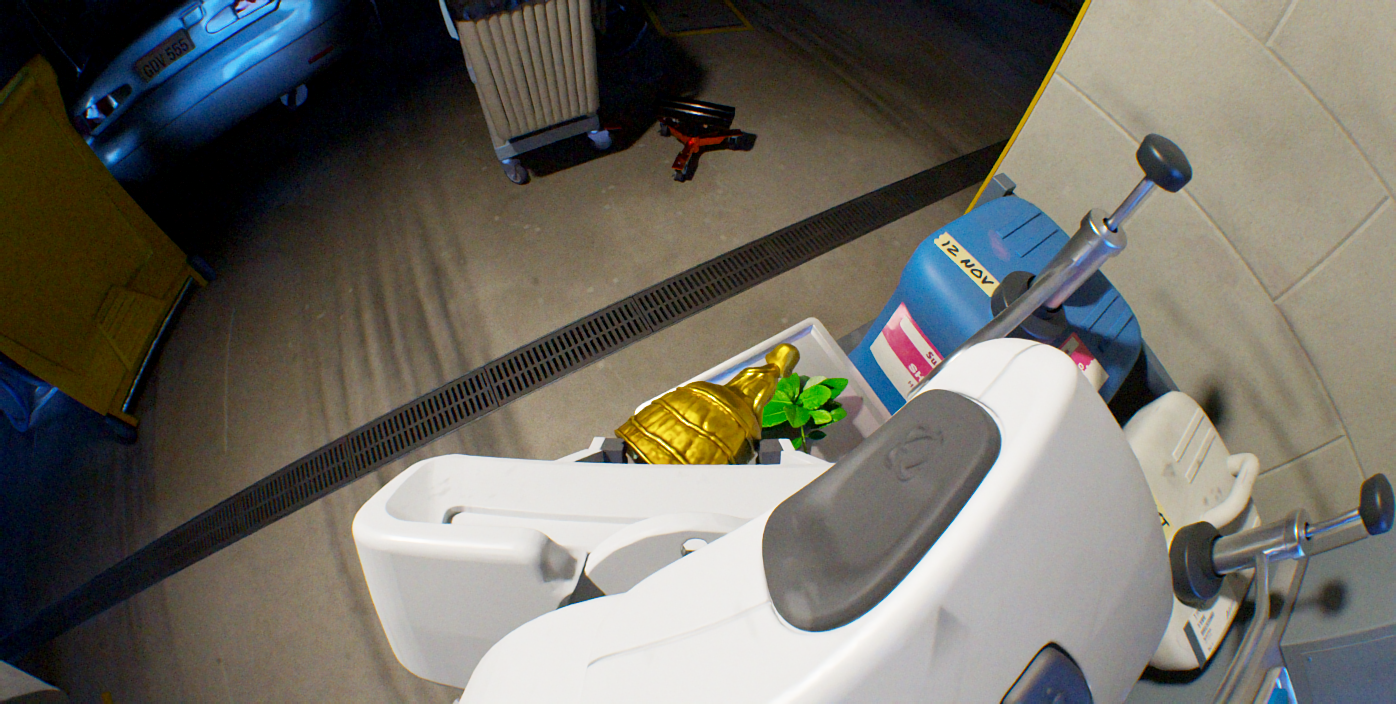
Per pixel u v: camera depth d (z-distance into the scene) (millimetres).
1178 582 269
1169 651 268
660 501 138
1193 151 341
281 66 1438
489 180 1730
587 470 156
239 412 1221
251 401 1245
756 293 1500
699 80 2085
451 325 1414
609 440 208
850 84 2136
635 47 2223
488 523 124
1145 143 225
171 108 1172
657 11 2461
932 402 53
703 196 1699
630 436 205
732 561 56
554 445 1246
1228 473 332
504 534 98
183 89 1168
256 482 1116
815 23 2477
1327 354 240
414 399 1290
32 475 891
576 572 102
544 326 1422
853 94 2090
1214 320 386
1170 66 320
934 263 453
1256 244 305
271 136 1979
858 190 1750
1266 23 190
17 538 701
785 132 1905
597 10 1105
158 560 922
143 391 1213
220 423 1194
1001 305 394
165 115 1168
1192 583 254
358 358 1345
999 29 2787
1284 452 312
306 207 1681
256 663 847
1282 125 225
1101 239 285
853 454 57
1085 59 414
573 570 102
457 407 1288
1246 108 258
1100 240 287
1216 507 297
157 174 1318
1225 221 335
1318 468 261
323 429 1223
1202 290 392
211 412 1209
